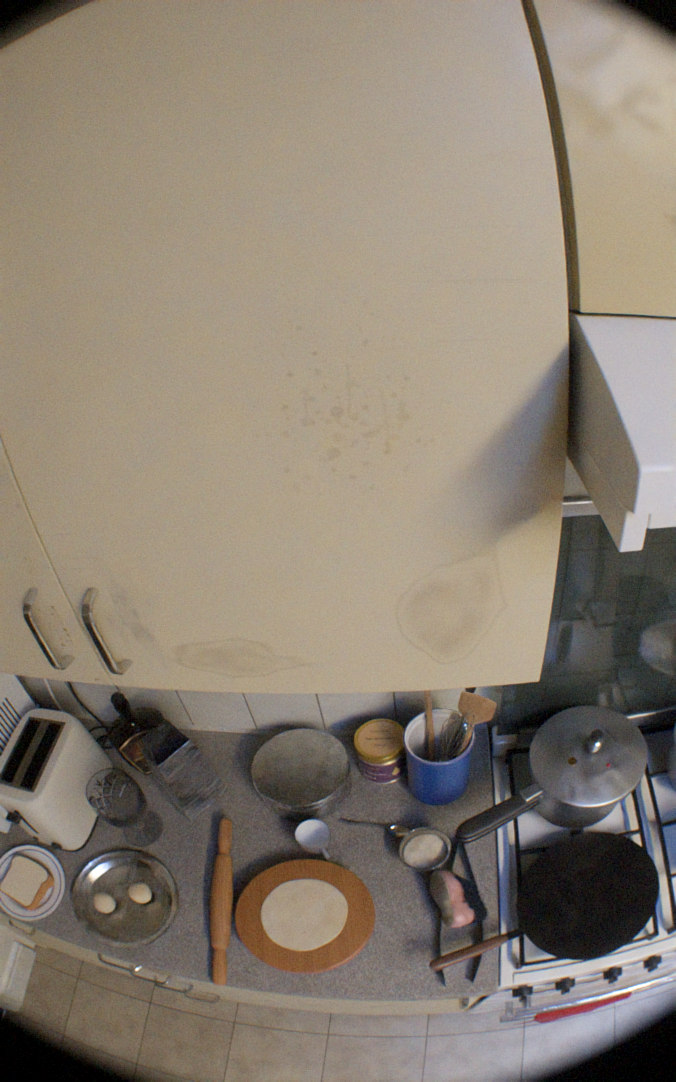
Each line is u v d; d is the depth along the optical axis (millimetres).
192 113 283
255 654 545
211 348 381
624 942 563
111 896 772
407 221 320
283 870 811
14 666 624
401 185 306
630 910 617
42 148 293
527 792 774
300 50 253
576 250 314
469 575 467
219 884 790
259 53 255
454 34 235
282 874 804
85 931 715
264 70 263
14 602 553
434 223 318
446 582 473
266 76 266
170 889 803
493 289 338
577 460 395
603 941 582
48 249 342
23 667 621
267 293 356
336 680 554
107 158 302
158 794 1013
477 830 742
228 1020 1112
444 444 405
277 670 555
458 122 275
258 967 670
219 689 583
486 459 407
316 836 896
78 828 877
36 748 902
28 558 512
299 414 404
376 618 503
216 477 439
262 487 440
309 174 307
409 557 463
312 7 230
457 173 296
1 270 350
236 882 828
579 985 700
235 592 503
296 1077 904
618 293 324
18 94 261
